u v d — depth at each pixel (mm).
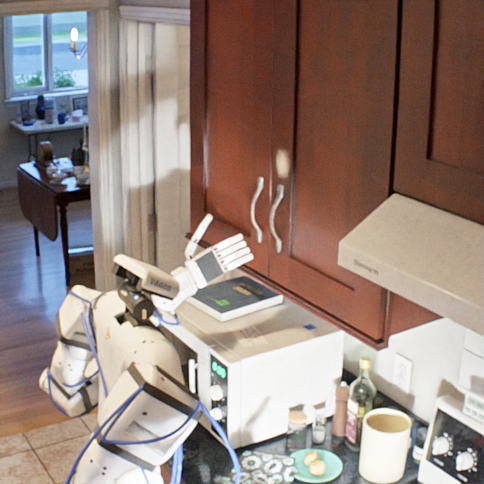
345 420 2236
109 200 3705
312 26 1797
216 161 2291
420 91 1522
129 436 1339
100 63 3486
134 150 3621
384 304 1755
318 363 2234
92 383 1904
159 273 1540
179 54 3567
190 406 1399
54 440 3741
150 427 1376
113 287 3852
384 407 2268
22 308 5250
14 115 8005
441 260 1427
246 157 2146
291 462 2058
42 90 8213
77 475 1389
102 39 3453
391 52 1573
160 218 3755
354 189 1772
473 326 1312
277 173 2011
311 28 1802
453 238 1460
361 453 2048
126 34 3431
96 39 3445
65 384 1835
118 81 3569
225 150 2236
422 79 1511
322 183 1871
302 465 2091
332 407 2325
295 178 1964
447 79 1465
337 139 1793
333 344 2246
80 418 3954
